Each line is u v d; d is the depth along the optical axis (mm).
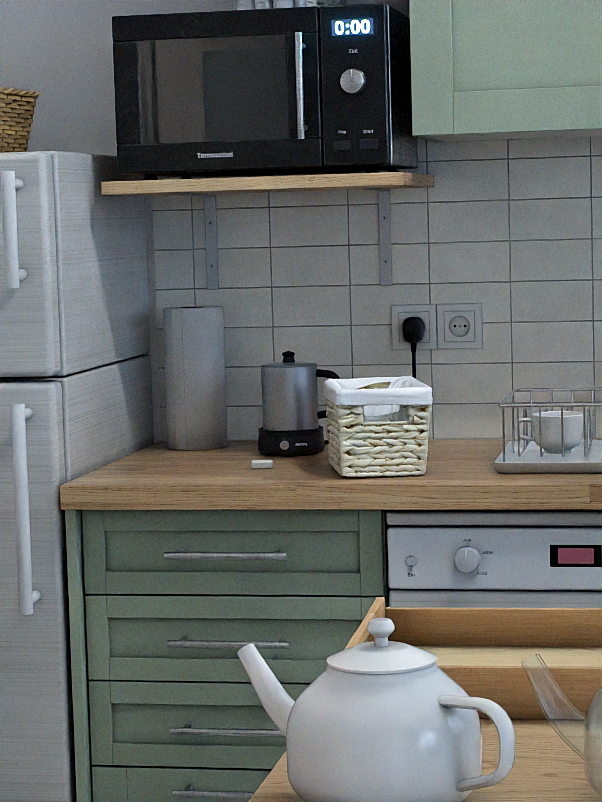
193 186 3378
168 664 3270
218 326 3672
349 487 3143
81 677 3280
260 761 3256
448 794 1409
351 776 1397
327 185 3334
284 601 3223
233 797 3225
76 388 3359
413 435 3208
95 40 3803
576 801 1466
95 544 3274
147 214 3816
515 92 3330
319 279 3758
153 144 3401
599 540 3098
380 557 3185
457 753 1412
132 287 3702
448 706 1412
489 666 1708
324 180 3334
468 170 3685
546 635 1948
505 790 1499
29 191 3217
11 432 3262
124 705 3300
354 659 1436
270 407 3533
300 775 1428
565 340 3682
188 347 3650
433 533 3147
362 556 3191
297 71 3297
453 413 3734
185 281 3808
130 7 3784
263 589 3227
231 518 3226
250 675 1534
